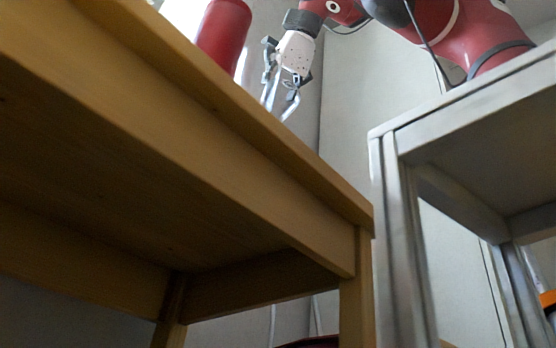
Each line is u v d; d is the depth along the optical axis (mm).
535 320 567
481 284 1081
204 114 502
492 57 637
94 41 405
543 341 547
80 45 389
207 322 944
